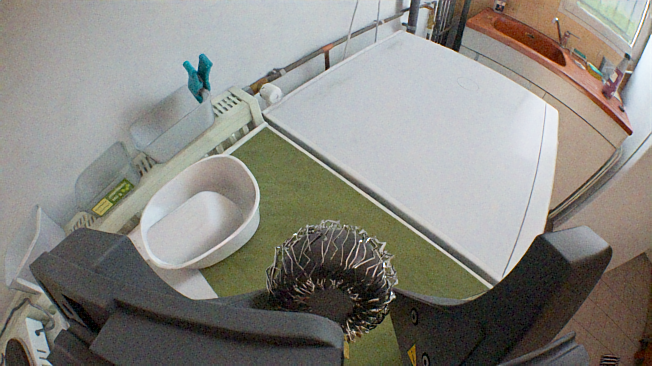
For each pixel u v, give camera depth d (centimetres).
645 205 42.4
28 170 21.2
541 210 32.3
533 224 31.2
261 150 43.5
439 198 35.8
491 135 42.8
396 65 58.1
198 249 28.8
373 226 34.0
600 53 65.8
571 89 66.4
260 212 36.3
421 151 41.3
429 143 42.3
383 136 43.8
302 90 53.3
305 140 44.2
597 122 61.7
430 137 43.1
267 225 35.0
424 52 62.6
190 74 32.1
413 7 76.0
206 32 37.3
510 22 99.7
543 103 49.3
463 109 47.5
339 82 54.3
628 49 45.8
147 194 35.8
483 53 92.5
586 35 67.9
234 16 39.4
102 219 30.5
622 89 62.8
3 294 16.9
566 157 85.0
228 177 36.5
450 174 38.2
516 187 35.5
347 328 10.2
